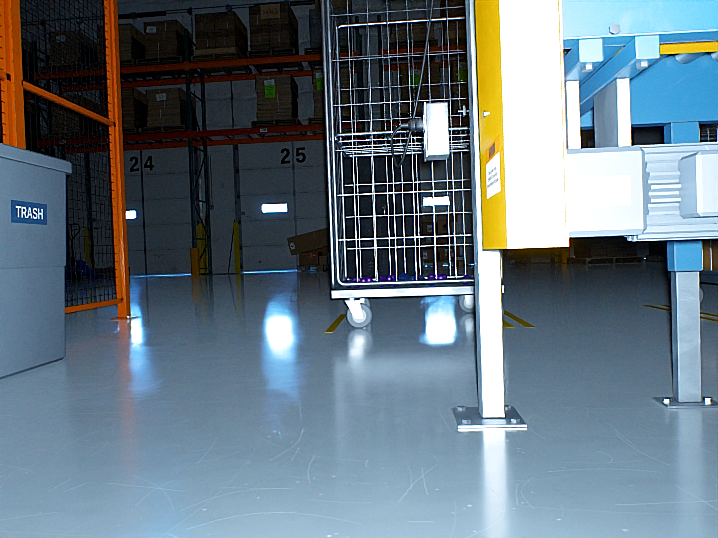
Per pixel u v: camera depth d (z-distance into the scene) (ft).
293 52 40.335
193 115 44.338
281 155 45.744
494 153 2.687
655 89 4.198
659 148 2.726
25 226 6.528
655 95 4.199
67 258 45.915
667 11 2.506
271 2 45.157
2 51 8.748
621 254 35.009
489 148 2.824
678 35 2.426
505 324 9.157
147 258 46.860
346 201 21.477
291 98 41.042
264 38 40.907
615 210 2.666
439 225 41.646
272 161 45.815
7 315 6.241
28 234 6.581
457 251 41.563
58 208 7.170
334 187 9.028
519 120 2.440
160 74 43.652
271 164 45.828
